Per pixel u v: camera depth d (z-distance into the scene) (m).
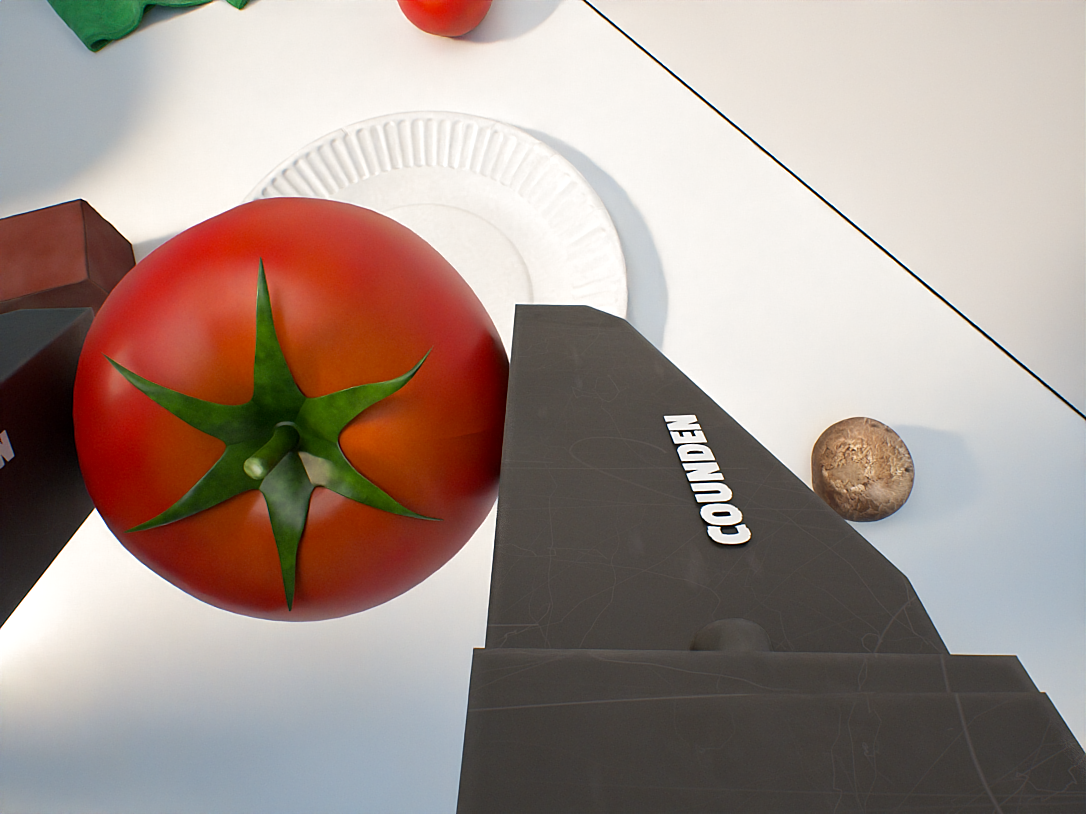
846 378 0.434
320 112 0.506
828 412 0.429
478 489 0.111
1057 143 0.323
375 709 0.398
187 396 0.097
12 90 0.526
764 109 0.453
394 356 0.101
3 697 0.410
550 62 0.507
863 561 0.070
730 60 0.447
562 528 0.074
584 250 0.454
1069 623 0.391
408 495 0.105
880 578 0.068
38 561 0.105
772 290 0.452
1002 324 0.421
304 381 0.100
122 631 0.416
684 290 0.455
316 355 0.098
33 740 0.403
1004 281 0.399
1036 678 0.384
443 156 0.482
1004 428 0.421
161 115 0.513
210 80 0.519
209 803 0.389
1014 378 0.429
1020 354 0.426
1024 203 0.357
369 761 0.391
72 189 0.500
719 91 0.474
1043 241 0.363
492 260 0.466
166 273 0.100
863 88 0.384
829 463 0.394
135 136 0.509
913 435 0.423
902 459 0.386
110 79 0.524
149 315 0.099
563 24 0.515
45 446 0.107
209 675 0.407
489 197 0.479
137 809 0.390
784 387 0.435
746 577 0.068
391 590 0.111
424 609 0.411
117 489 0.101
